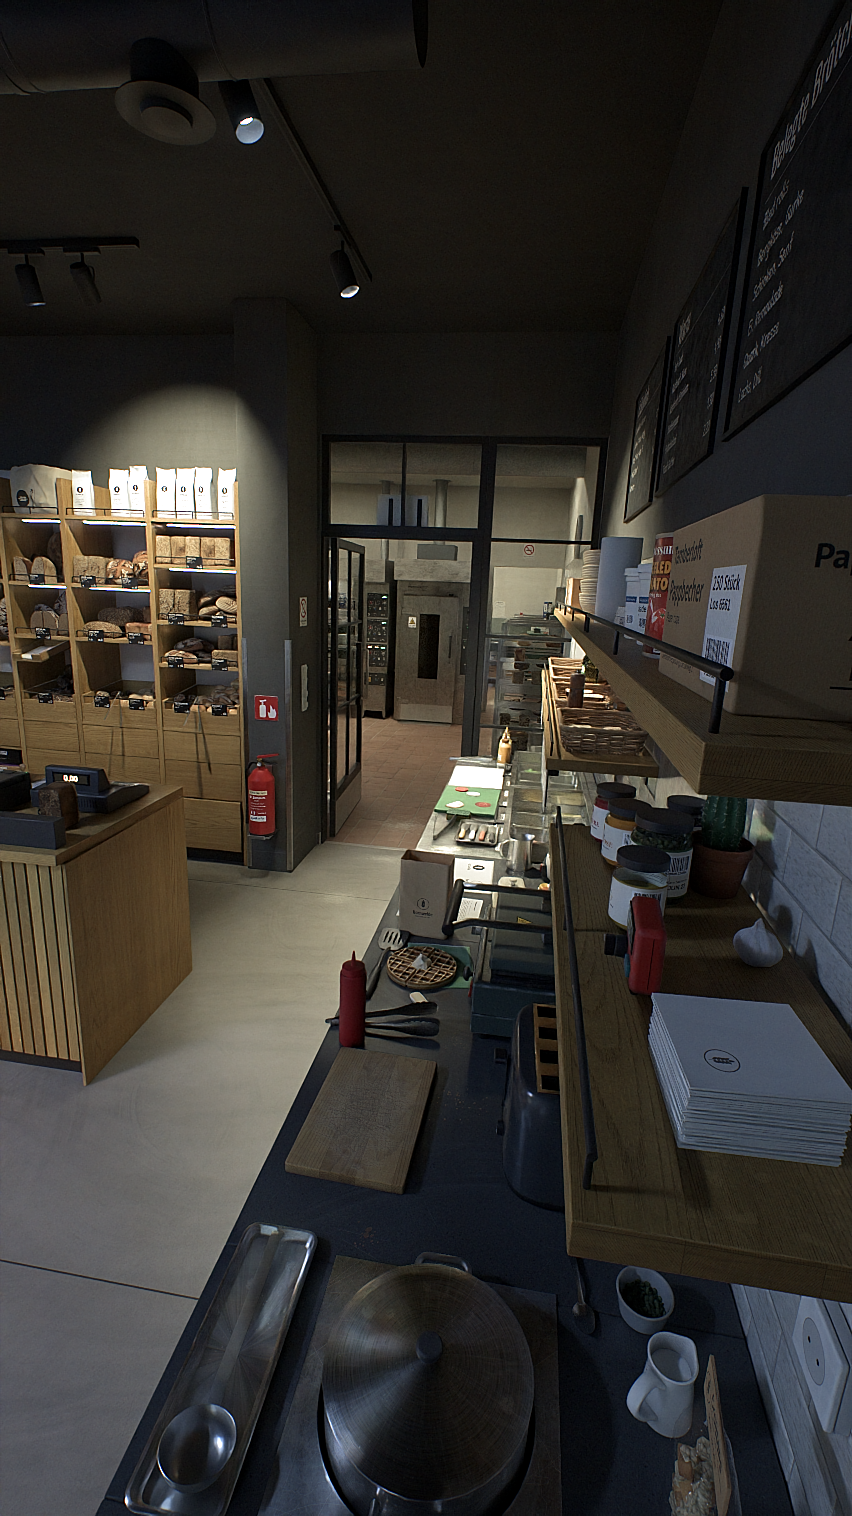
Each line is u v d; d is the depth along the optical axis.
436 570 8.839
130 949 2.719
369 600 9.249
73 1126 2.316
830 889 0.751
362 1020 1.407
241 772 4.335
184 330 4.142
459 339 3.989
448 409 4.088
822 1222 0.458
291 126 2.221
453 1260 0.931
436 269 3.208
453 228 2.837
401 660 9.373
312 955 3.446
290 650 4.069
